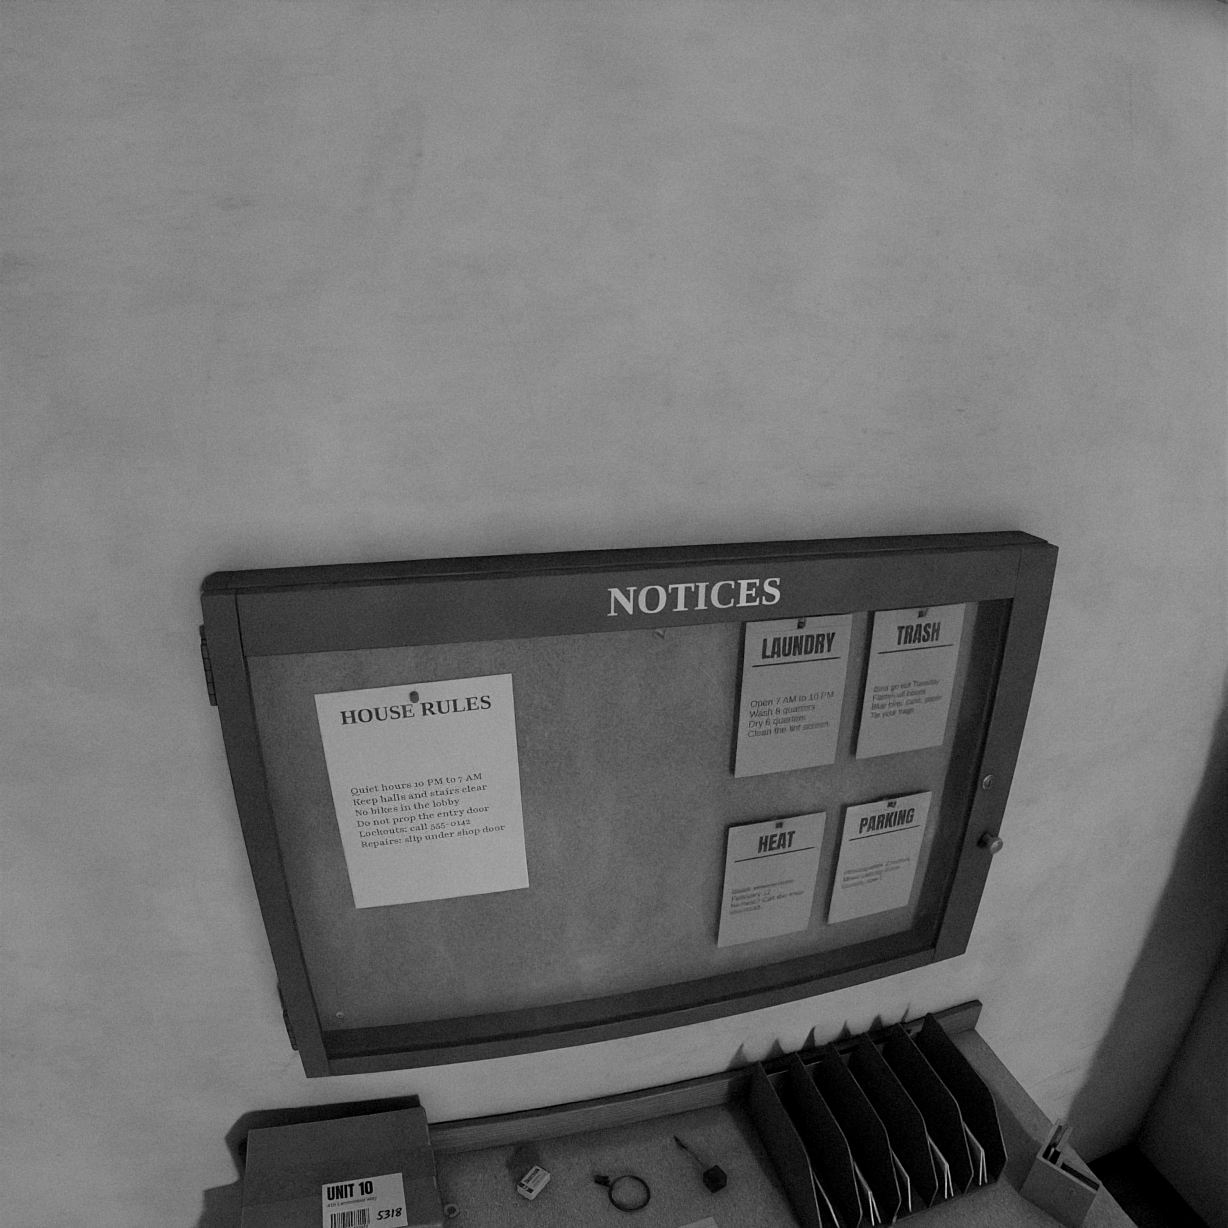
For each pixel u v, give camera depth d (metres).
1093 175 0.825
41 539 0.673
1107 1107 1.541
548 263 0.719
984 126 0.775
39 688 0.712
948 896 1.014
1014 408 0.889
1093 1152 1.606
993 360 0.863
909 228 0.792
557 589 0.740
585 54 0.666
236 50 0.593
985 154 0.786
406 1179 0.847
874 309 0.810
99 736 0.742
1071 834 1.154
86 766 0.747
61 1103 0.861
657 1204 0.949
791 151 0.738
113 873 0.788
